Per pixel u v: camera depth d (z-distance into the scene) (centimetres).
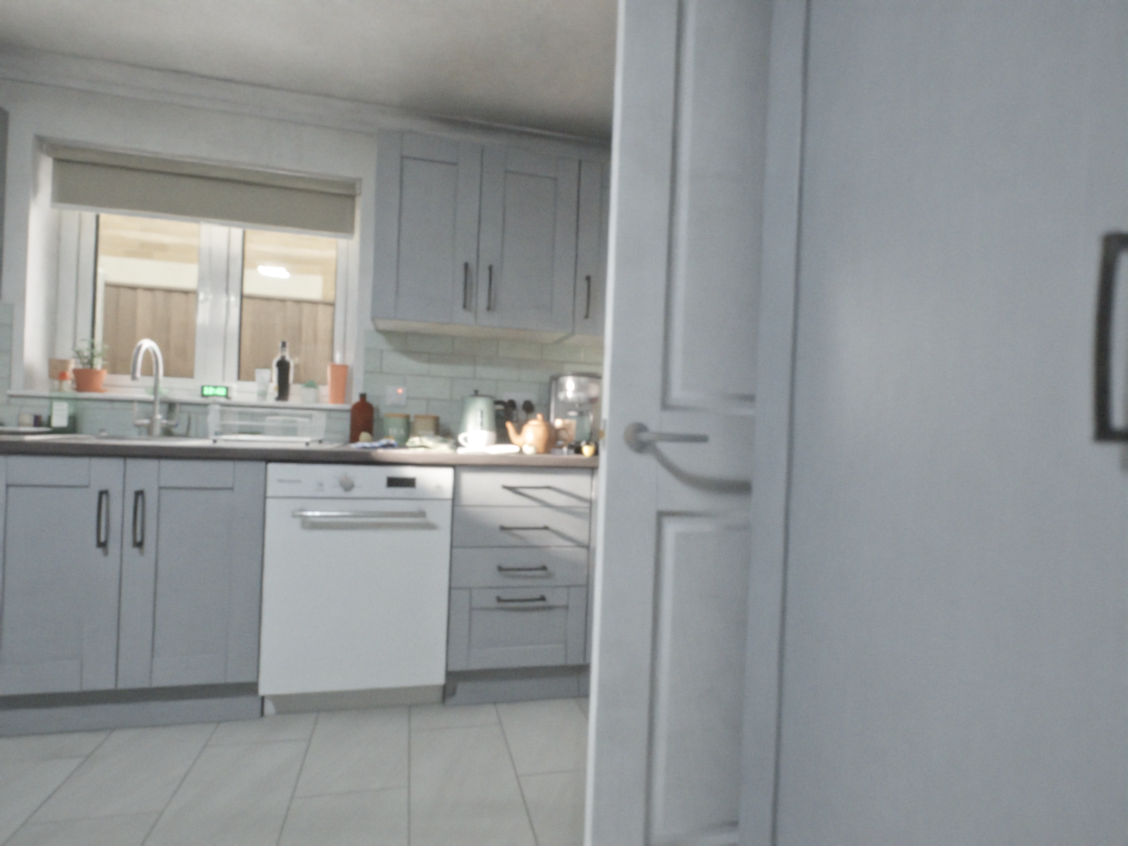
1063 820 52.7
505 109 245.1
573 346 273.5
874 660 75.8
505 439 246.3
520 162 235.3
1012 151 60.8
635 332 109.6
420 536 200.7
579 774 171.7
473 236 231.3
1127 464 49.1
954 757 64.4
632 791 110.4
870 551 77.2
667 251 111.1
